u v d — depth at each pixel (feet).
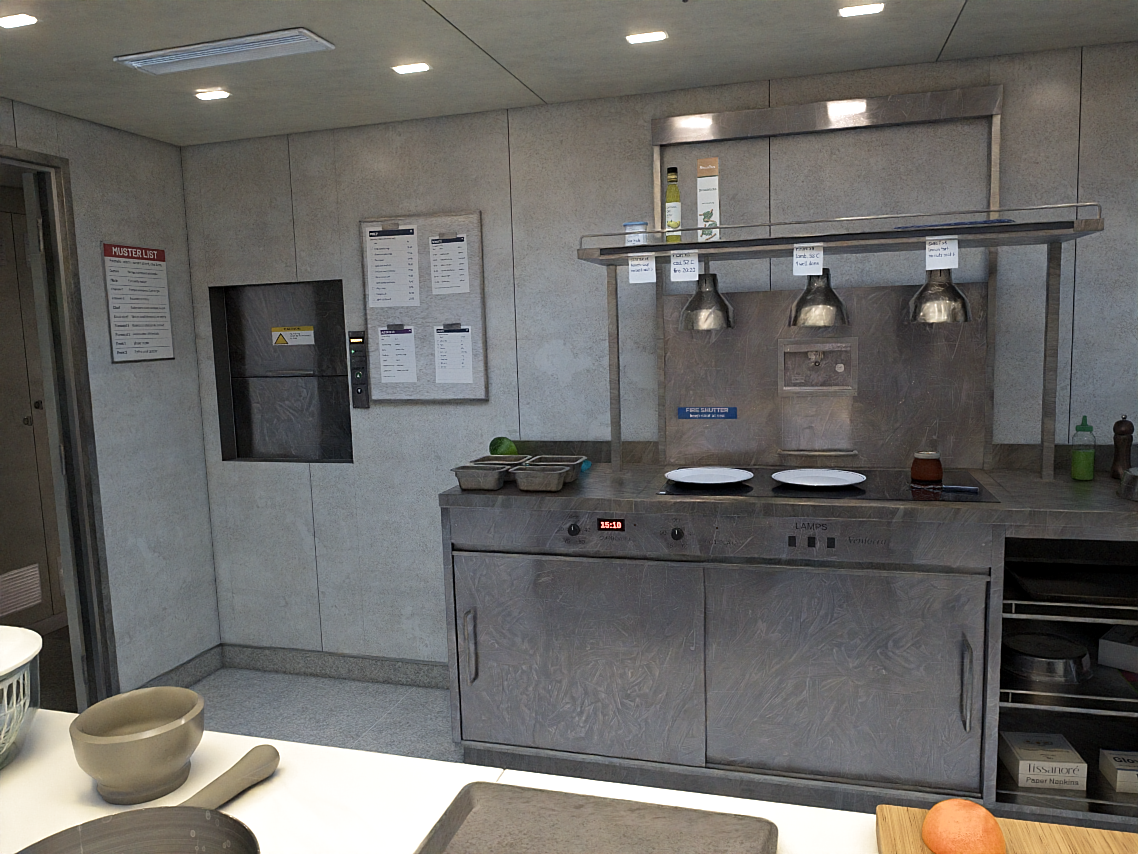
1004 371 8.519
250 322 11.380
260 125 9.996
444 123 9.885
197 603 11.282
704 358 9.273
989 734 7.089
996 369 8.537
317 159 10.408
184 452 11.043
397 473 10.622
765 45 7.701
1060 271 7.637
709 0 6.587
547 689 8.231
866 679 7.439
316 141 10.382
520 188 9.720
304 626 11.303
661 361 9.388
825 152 8.747
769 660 7.665
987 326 8.413
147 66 7.627
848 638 7.441
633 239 8.259
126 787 3.240
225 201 10.852
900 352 8.695
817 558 7.319
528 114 9.588
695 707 7.824
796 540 7.351
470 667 8.442
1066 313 8.297
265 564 11.360
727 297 9.123
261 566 11.382
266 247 10.763
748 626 7.682
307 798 3.274
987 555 6.924
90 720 3.388
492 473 8.222
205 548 11.433
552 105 9.497
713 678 7.836
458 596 8.383
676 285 9.350
